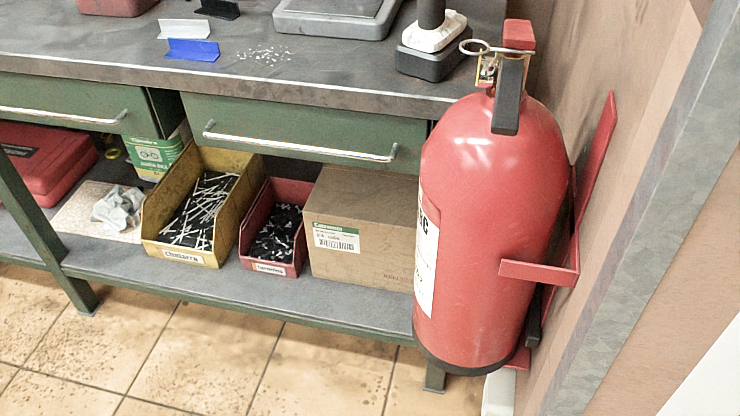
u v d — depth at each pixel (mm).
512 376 922
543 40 1320
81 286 1516
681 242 373
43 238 1350
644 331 452
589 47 682
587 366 504
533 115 520
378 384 1408
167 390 1409
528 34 405
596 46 635
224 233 1387
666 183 342
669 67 358
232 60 856
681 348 456
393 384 1407
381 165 885
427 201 578
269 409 1366
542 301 733
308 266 1394
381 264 1264
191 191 1578
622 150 450
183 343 1511
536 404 674
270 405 1373
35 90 960
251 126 895
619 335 460
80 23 975
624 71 482
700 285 399
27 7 1039
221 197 1554
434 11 740
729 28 268
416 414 1347
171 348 1500
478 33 900
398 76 807
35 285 1672
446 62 778
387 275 1288
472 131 515
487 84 501
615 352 478
